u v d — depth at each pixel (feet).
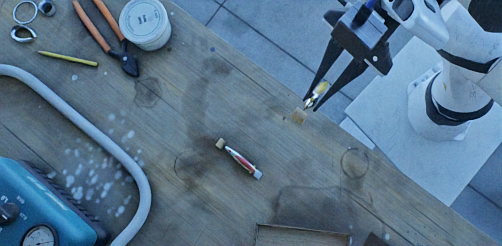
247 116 2.850
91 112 2.838
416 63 3.441
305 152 2.790
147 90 2.887
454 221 2.688
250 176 2.741
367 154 2.795
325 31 6.131
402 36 6.132
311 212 2.686
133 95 2.875
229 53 2.972
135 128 2.813
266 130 2.826
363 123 3.295
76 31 2.997
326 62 1.730
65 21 3.017
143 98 2.871
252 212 2.679
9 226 2.239
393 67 3.428
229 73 2.932
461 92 2.530
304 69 5.964
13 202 2.273
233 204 2.690
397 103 3.345
